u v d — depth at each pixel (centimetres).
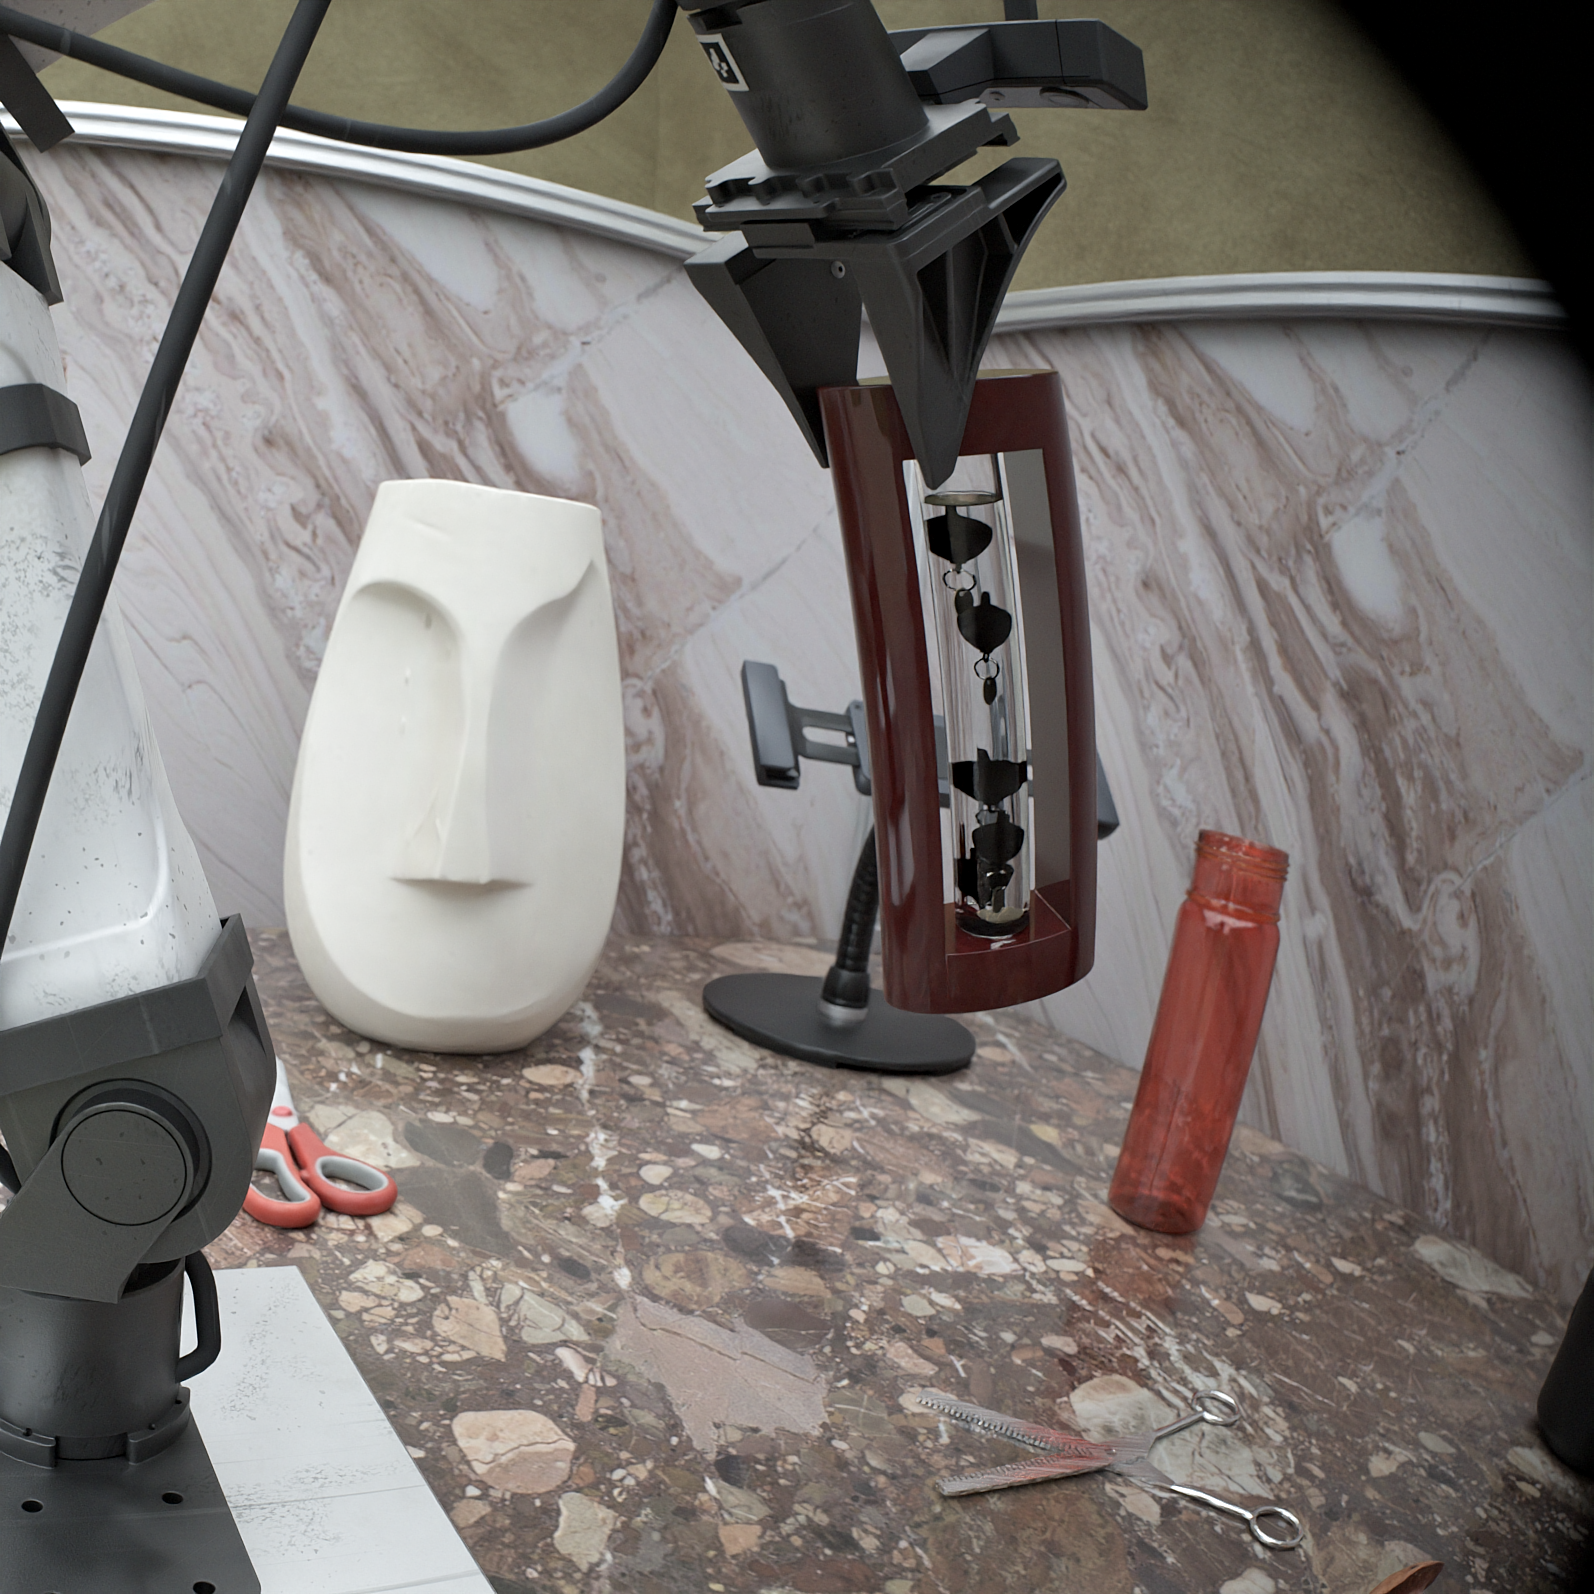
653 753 115.7
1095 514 92.9
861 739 81.0
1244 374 73.4
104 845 31.7
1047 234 115.6
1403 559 61.9
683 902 121.0
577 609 76.3
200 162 89.7
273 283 94.5
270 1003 89.8
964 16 117.1
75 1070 31.9
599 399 104.8
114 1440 36.5
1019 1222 62.4
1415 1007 64.1
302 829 81.3
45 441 29.5
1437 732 61.1
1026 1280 55.8
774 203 30.1
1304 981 74.7
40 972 32.0
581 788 78.4
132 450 27.8
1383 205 68.3
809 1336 50.8
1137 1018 91.9
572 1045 86.7
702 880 121.0
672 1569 36.3
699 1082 81.4
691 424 107.7
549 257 99.7
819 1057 86.3
